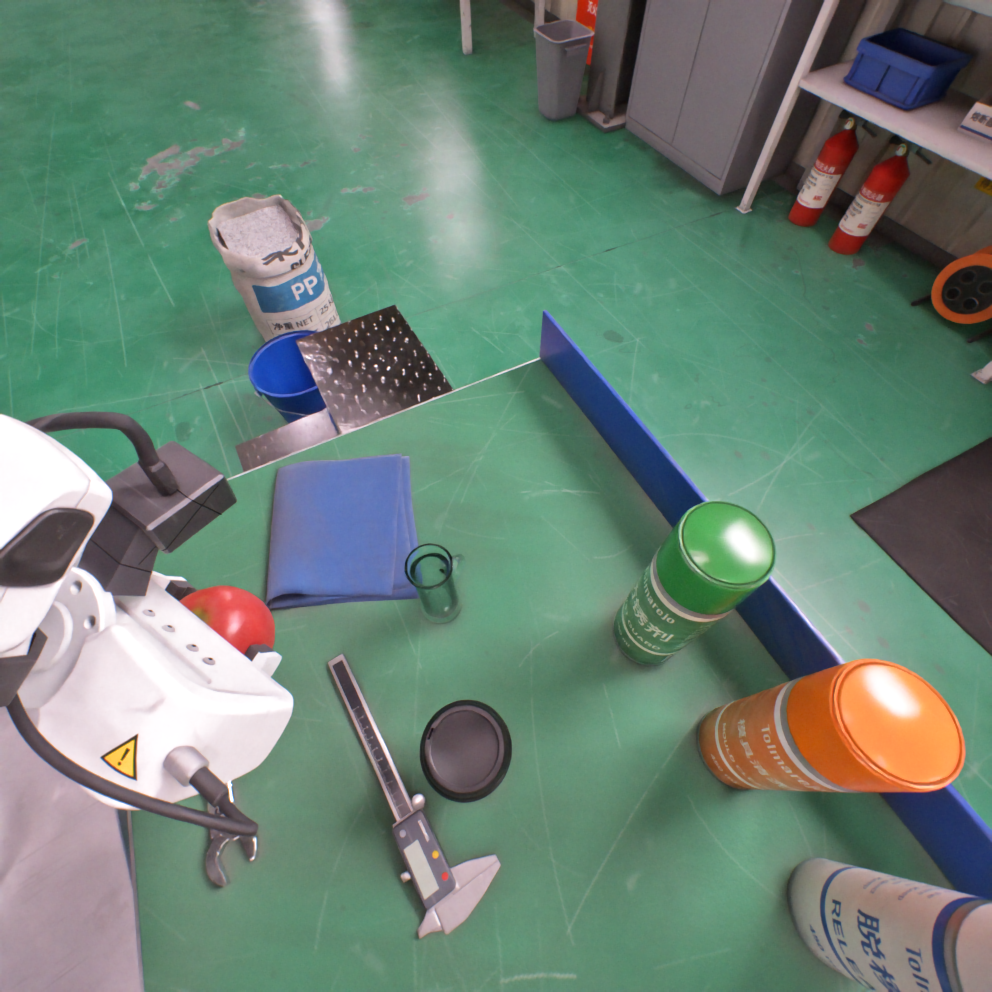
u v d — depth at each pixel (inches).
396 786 16.55
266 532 21.84
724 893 15.12
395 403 42.09
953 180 76.30
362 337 46.38
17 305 79.78
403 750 17.29
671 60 91.44
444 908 14.89
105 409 68.12
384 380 43.49
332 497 22.35
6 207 94.61
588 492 22.67
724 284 80.19
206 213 93.19
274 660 12.23
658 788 16.57
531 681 18.44
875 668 10.58
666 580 13.26
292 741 17.48
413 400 42.23
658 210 91.58
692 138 93.86
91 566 9.17
